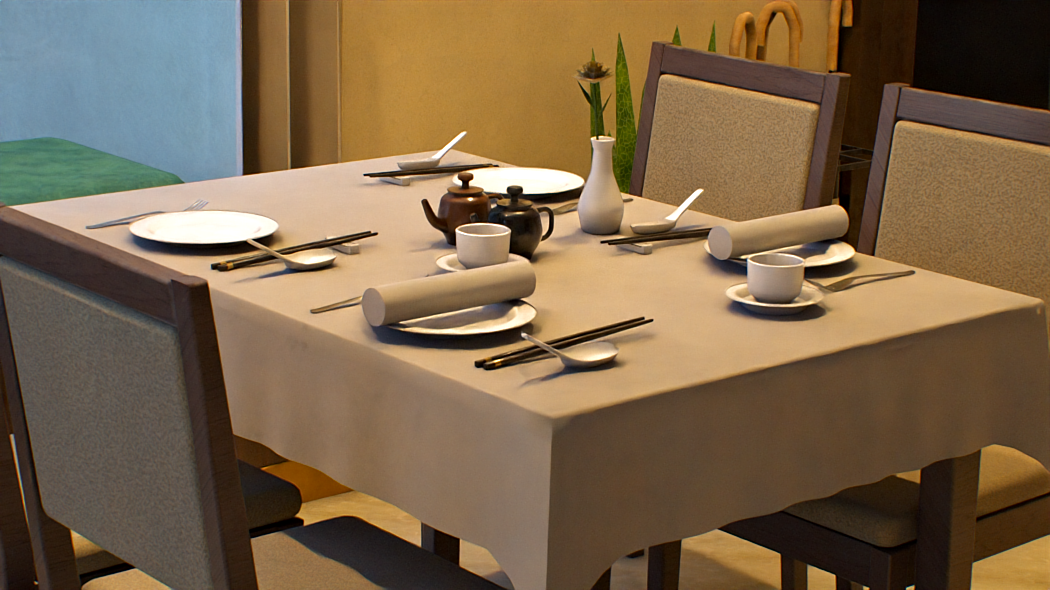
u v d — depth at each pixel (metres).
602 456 2.251
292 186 3.272
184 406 2.093
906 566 2.817
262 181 3.303
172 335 2.070
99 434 2.256
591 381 2.322
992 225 3.128
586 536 2.246
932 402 2.593
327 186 3.277
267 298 2.630
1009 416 2.691
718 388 2.351
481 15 4.155
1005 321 2.660
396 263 2.816
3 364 2.400
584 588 2.251
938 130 3.200
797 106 3.406
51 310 2.260
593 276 2.770
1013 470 2.970
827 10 4.780
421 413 2.369
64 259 2.207
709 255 2.895
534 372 2.351
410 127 4.100
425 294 2.467
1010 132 3.112
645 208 3.173
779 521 2.937
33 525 2.458
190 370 2.061
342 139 4.004
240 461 2.938
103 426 2.243
